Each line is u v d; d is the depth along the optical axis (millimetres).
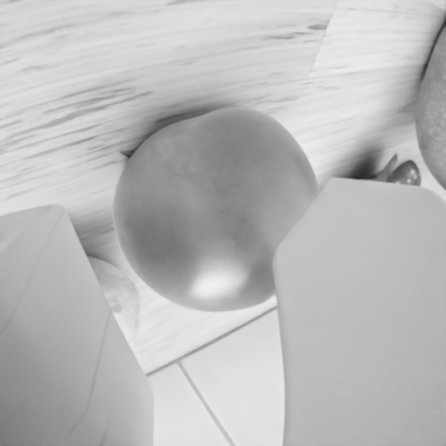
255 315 338
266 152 95
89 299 76
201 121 100
